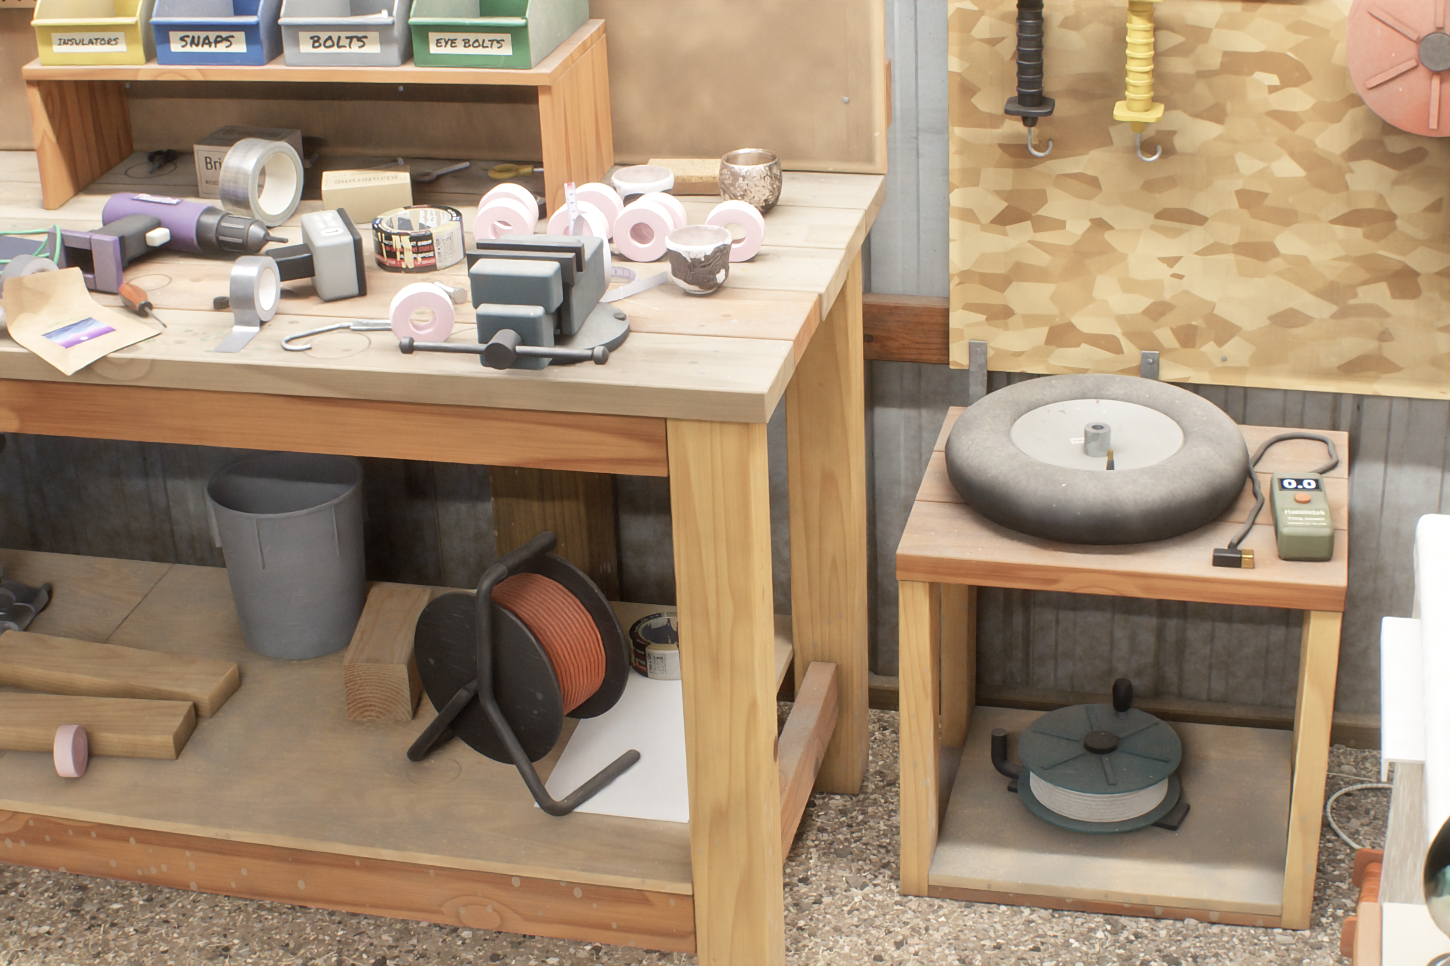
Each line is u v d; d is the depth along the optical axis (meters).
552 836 2.900
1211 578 2.841
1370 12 2.793
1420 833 1.947
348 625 3.325
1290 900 3.022
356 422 2.623
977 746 3.409
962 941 3.065
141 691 3.192
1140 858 3.142
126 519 3.811
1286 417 3.267
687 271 2.666
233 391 2.642
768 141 3.054
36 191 3.149
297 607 3.266
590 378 2.495
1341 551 2.880
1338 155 3.021
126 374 2.619
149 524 3.800
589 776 3.015
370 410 2.611
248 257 2.658
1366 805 3.295
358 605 3.335
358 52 2.874
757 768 2.705
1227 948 3.020
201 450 3.709
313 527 3.215
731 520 2.568
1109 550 2.908
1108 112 3.069
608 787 2.991
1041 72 2.999
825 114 3.020
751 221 2.752
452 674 2.978
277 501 3.402
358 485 3.261
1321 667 2.862
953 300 3.239
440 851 2.879
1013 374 3.346
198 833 2.951
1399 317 3.098
